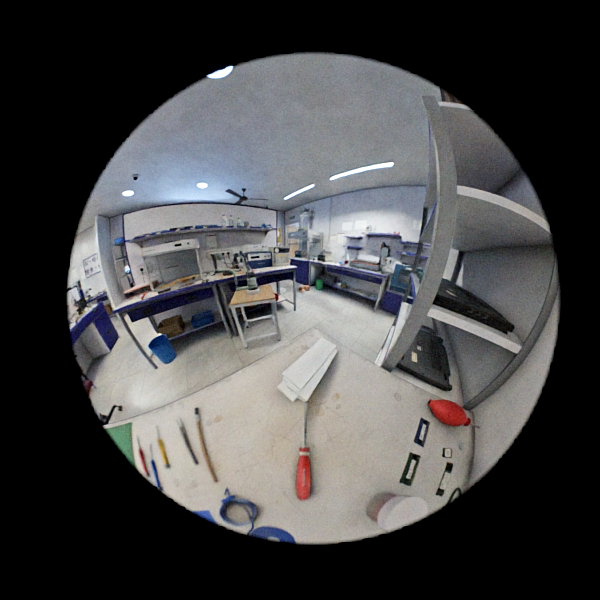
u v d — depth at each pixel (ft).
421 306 0.689
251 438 0.437
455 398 0.563
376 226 6.878
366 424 0.550
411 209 4.981
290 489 0.190
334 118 1.558
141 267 2.008
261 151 3.099
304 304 7.471
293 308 6.919
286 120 1.645
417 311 0.717
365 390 0.796
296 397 0.714
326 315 6.370
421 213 4.672
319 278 11.398
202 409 0.501
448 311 0.598
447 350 1.179
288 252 5.599
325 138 2.551
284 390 0.753
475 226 0.483
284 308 6.861
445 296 0.640
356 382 0.872
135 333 2.692
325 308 7.104
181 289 2.413
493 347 0.427
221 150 2.353
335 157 3.690
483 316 0.428
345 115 1.377
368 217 7.025
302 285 11.089
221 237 4.214
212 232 3.853
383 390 0.775
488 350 0.482
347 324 5.657
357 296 9.155
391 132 1.594
